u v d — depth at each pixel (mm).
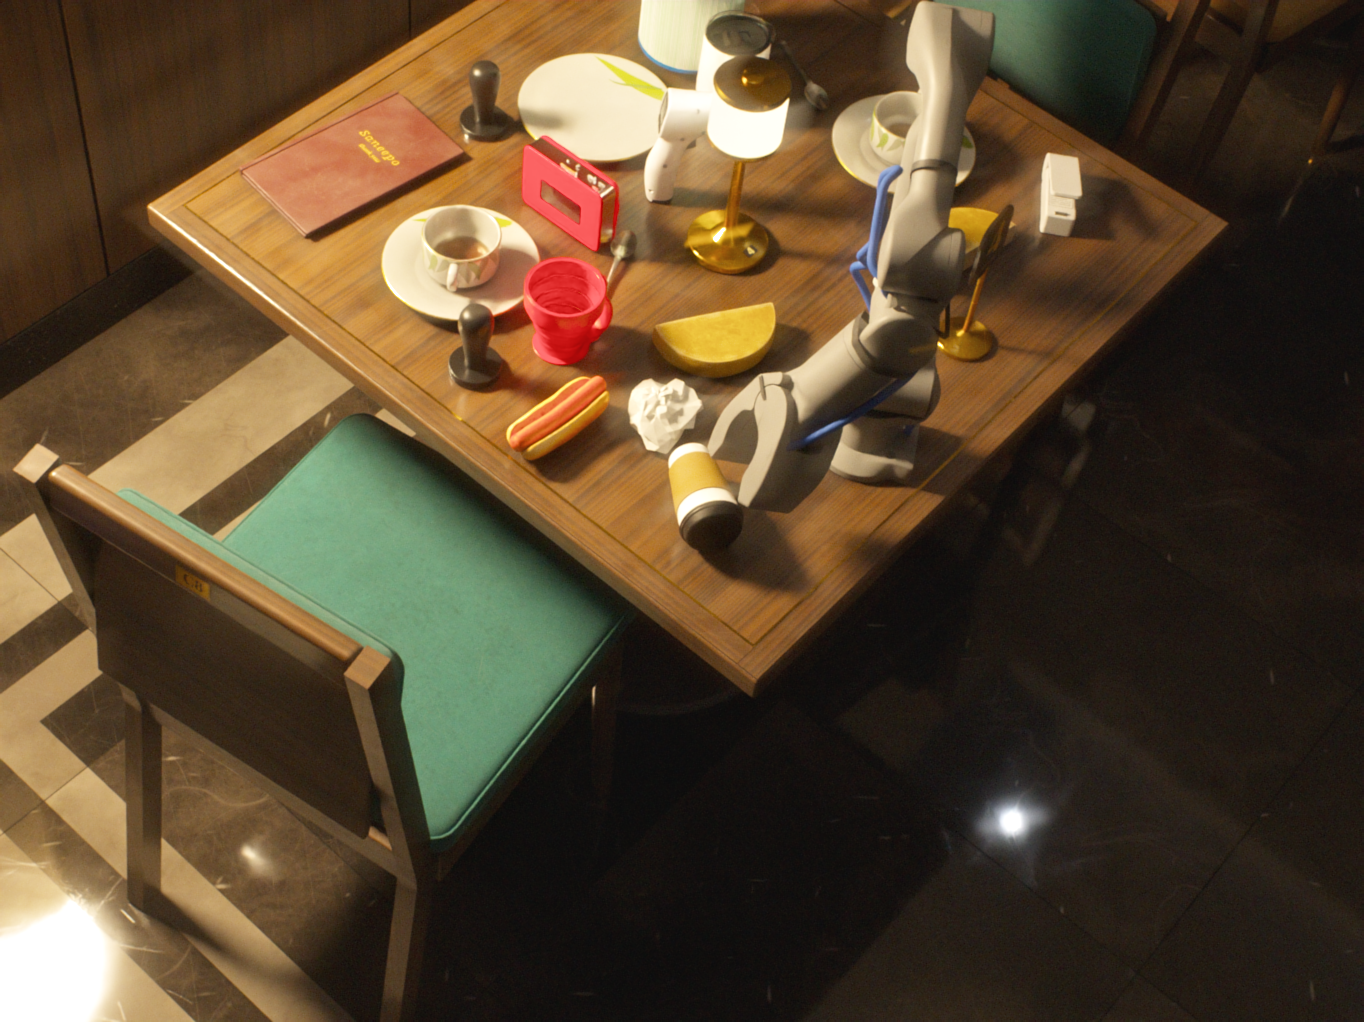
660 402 2106
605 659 2347
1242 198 3551
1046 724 2838
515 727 2207
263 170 2289
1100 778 2791
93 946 2509
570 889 2616
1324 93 3750
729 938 2593
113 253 3038
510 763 2193
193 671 2018
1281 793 2803
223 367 3104
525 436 2052
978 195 2388
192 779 2664
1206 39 3187
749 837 2686
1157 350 3305
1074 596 2981
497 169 2342
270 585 1910
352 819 2014
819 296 2263
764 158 2148
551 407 2097
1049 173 2357
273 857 2606
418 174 2308
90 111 2823
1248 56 3129
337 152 2318
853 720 2813
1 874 2557
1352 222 3539
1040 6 2679
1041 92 2788
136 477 2960
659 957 2569
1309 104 3727
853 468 2096
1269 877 2720
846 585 2020
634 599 2011
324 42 3144
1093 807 2762
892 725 2814
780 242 2310
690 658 2823
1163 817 2762
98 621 2064
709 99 2224
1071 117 2770
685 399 2124
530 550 2350
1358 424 3244
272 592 1805
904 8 3367
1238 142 3643
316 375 3111
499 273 2227
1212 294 3397
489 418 2111
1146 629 2955
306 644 1784
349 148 2324
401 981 2291
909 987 2574
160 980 2490
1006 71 2824
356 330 2170
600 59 2456
